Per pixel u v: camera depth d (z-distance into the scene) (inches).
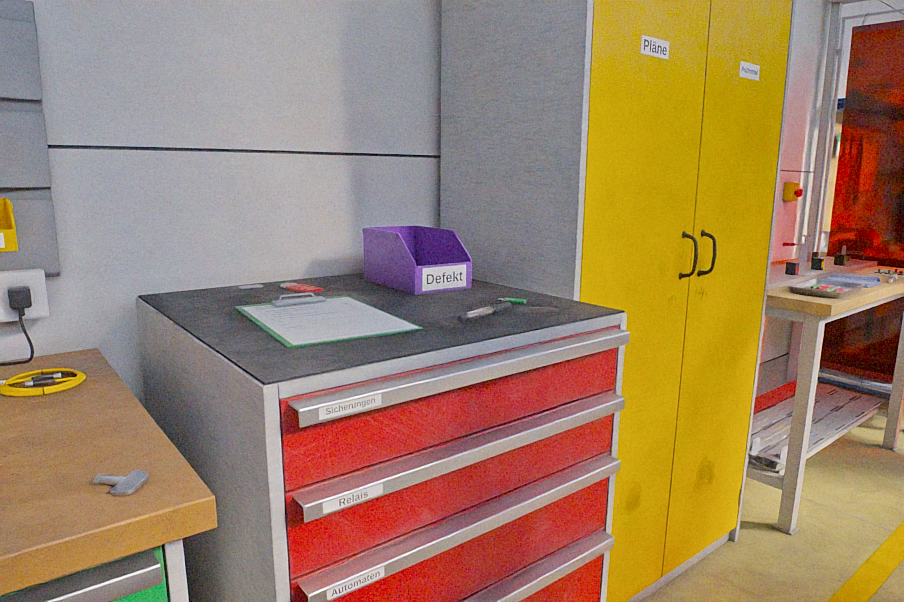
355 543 34.77
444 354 36.47
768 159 73.40
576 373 44.58
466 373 36.10
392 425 35.04
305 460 31.91
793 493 86.37
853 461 110.25
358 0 60.11
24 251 45.36
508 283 61.45
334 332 38.81
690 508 75.41
